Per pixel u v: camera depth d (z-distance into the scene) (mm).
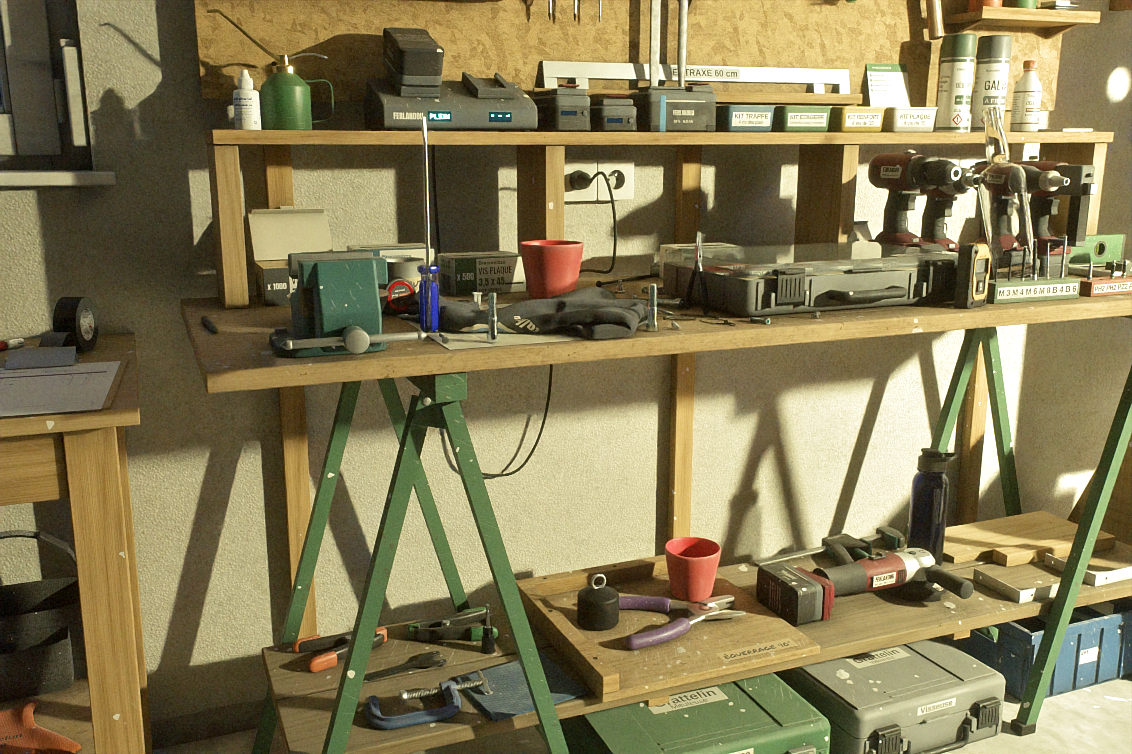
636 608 1937
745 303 1571
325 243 1821
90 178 1694
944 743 1951
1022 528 2358
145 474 1863
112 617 1372
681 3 1984
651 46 1979
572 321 1433
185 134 1775
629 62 2004
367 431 2003
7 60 1729
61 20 1704
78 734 1539
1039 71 2386
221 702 2002
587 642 1753
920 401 2514
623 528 2268
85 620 1360
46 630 1652
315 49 1782
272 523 1969
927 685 1955
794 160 2243
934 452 2139
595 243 2105
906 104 2239
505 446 2120
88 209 1743
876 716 1865
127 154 1748
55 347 1540
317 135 1650
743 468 2357
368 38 1811
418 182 1943
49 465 1313
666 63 2033
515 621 1510
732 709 1869
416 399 1418
